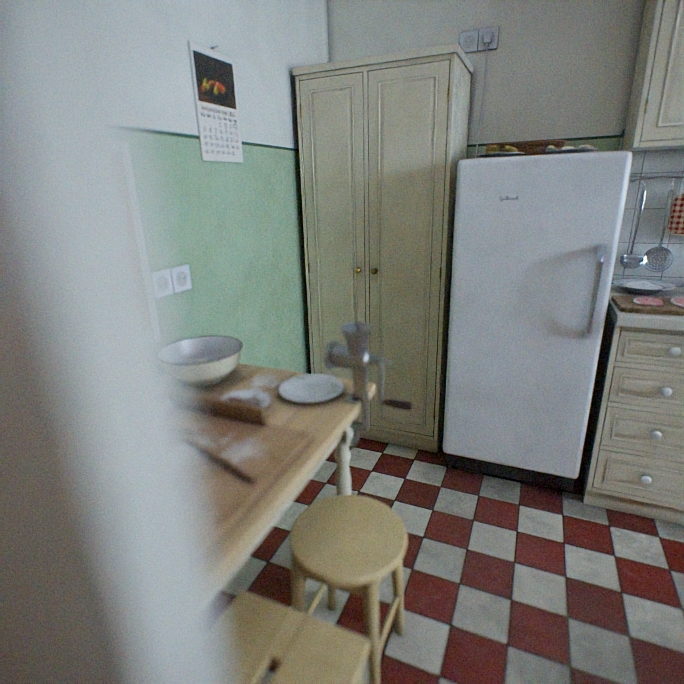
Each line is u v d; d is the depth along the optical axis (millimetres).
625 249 2066
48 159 113
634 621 1414
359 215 2080
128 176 135
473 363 1908
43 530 159
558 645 1348
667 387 1642
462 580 1579
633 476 1787
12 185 110
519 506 1932
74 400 128
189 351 1490
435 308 2070
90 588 158
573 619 1426
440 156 1862
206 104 1549
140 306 145
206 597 194
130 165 136
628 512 1871
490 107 2115
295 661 875
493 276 1767
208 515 802
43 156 112
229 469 933
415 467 2222
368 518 1248
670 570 1594
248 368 1505
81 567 156
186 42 1443
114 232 133
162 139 1395
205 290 1650
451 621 1432
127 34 1245
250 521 807
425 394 2222
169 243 1466
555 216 1617
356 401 1234
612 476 1820
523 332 1786
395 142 1914
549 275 1685
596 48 1894
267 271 2017
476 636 1382
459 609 1472
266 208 1958
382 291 2148
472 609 1470
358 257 2146
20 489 157
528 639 1368
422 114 1838
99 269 130
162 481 162
